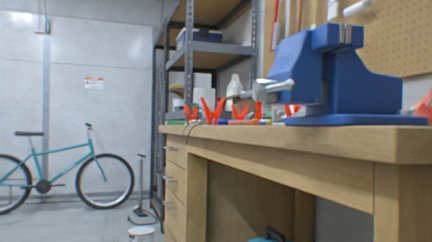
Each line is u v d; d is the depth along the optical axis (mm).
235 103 2052
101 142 4346
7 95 4070
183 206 1560
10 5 4116
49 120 4188
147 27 4483
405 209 414
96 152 4331
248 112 2027
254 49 2337
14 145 4094
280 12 2011
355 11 1305
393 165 416
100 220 3450
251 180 1627
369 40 1319
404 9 1171
